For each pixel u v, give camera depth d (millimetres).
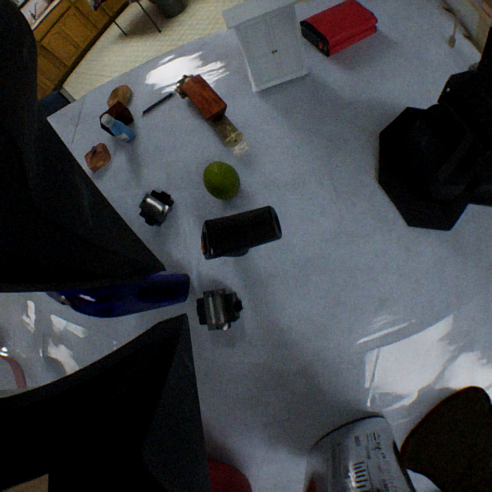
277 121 397
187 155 470
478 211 120
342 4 354
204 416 216
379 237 232
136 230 453
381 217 241
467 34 160
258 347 250
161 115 563
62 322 438
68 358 384
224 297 292
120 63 2414
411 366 92
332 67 376
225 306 285
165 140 519
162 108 572
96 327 392
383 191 252
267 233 189
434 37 244
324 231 282
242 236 201
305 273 270
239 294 304
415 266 179
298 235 300
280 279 285
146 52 2228
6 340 513
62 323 437
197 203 412
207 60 567
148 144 542
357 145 301
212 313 289
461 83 99
